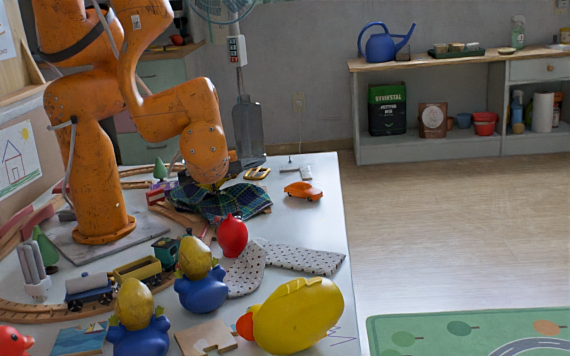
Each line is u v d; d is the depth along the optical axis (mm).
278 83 3356
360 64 3028
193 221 1111
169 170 1003
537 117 3044
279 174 1375
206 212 1121
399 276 1990
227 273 911
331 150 3478
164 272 920
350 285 860
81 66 2780
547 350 1547
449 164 3055
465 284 1905
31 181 1371
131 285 709
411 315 1755
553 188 2622
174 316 820
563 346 1557
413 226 2363
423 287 1909
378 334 1677
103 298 842
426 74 3252
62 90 968
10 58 1464
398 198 2664
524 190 2628
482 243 2171
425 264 2054
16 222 1174
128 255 1023
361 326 1729
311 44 3266
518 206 2465
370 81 3281
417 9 3170
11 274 991
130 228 1094
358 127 3072
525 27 3178
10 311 853
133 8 842
